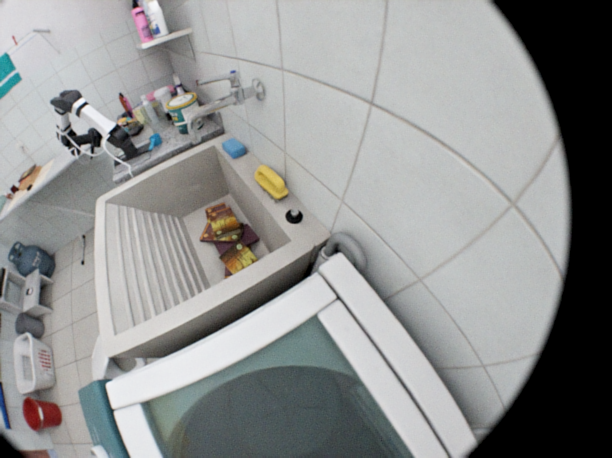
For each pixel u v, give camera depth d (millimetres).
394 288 324
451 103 122
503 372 96
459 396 182
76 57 895
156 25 518
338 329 275
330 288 318
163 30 539
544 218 60
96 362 915
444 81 117
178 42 815
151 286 580
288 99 362
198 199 946
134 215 753
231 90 404
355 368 237
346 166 314
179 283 662
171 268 680
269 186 541
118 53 1035
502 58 52
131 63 1130
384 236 301
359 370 232
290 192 564
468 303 171
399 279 302
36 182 1018
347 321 279
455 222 170
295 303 313
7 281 1179
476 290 157
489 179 115
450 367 212
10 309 1025
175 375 268
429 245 219
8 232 1305
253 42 348
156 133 859
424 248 229
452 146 142
